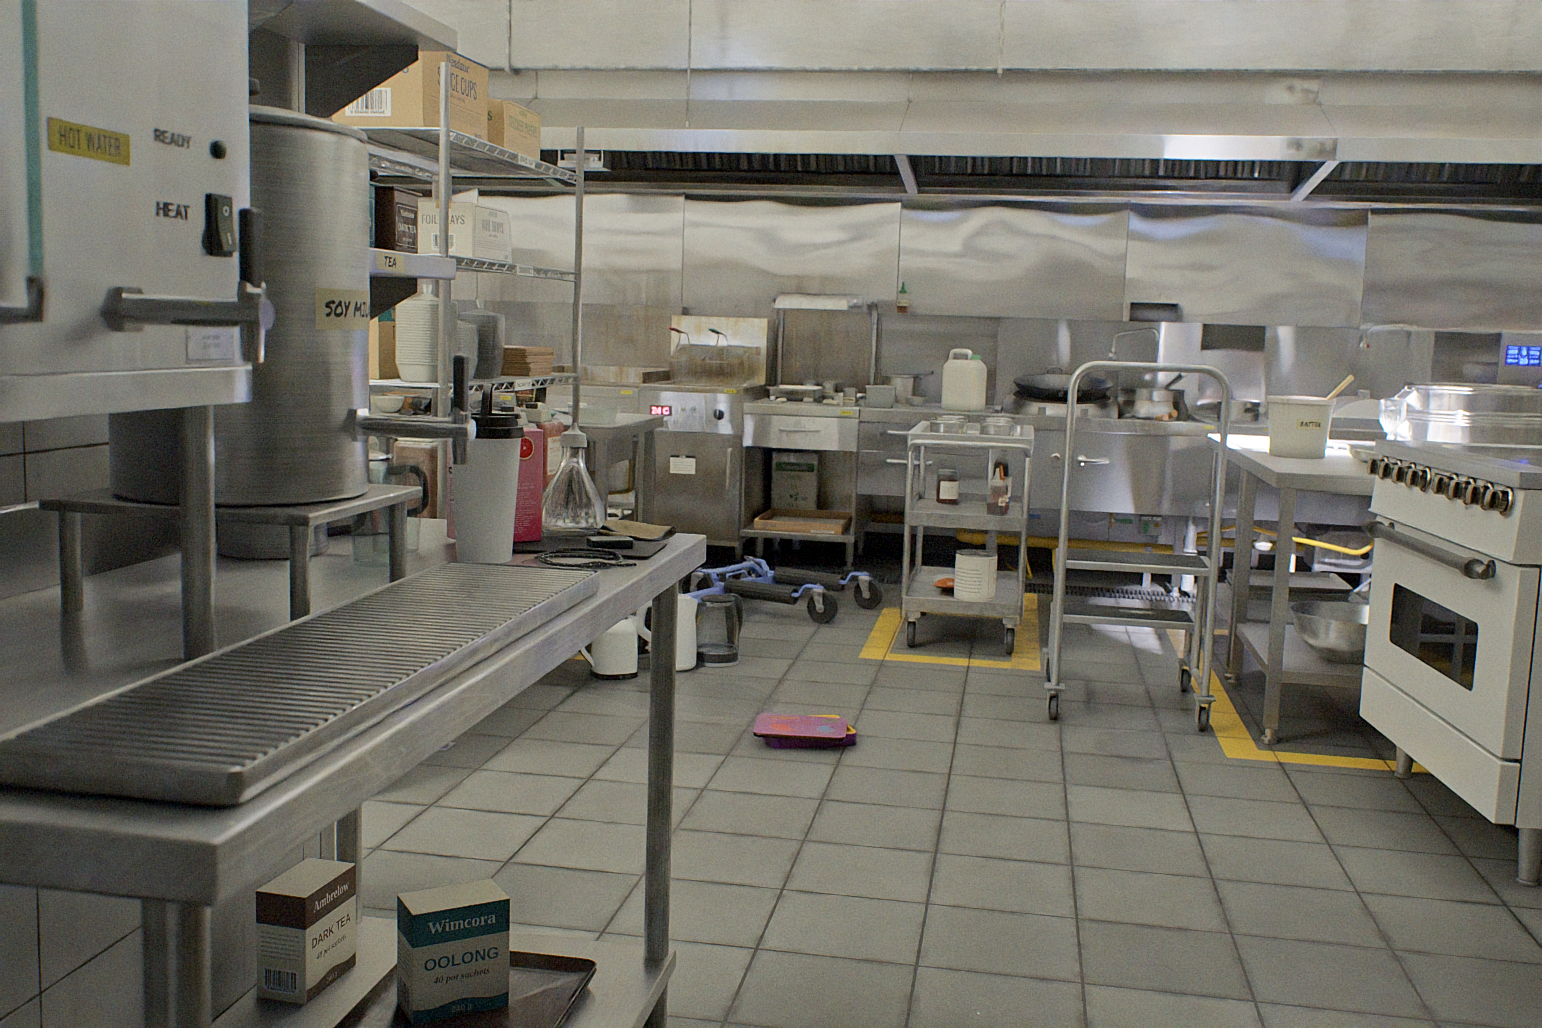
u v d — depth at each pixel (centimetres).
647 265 780.4
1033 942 281.0
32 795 88.9
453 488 177.9
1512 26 641.2
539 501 193.7
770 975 262.7
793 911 291.9
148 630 135.1
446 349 381.0
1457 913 302.8
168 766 87.8
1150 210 733.3
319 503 143.3
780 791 367.1
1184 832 346.9
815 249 764.1
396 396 538.9
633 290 783.3
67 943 165.7
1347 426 652.6
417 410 534.1
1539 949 285.9
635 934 278.3
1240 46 661.3
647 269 780.6
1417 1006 259.3
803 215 763.2
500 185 780.3
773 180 752.7
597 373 760.7
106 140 103.3
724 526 690.9
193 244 114.8
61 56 98.1
